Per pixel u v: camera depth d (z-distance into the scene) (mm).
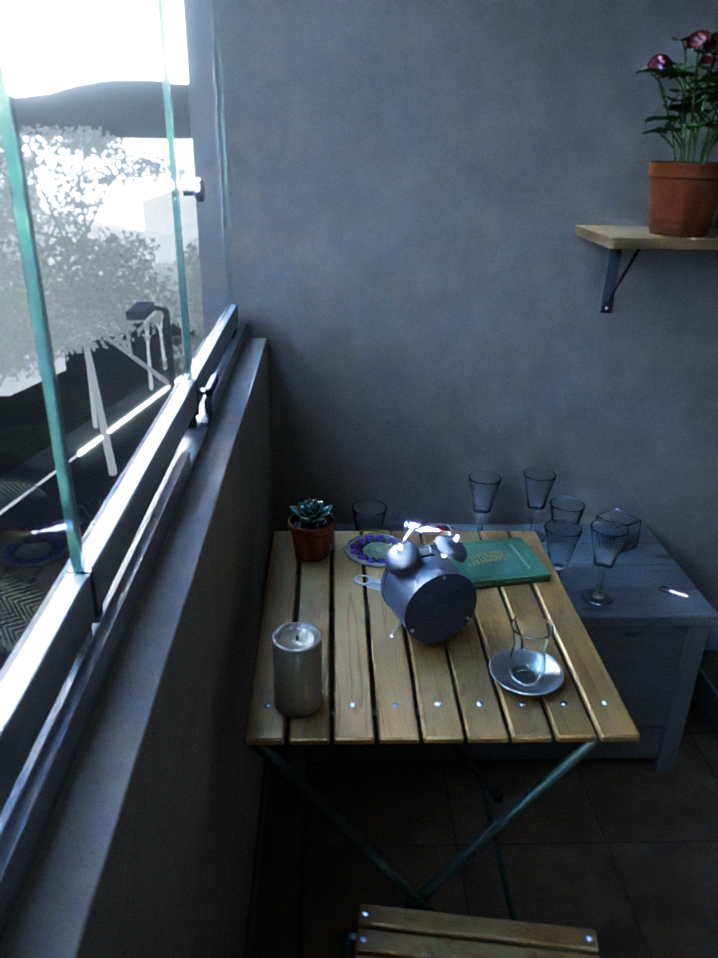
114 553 764
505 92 1636
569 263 1792
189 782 829
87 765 595
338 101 1633
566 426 1964
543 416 1950
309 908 1512
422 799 1765
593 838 1674
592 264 1794
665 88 1643
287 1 1554
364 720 1002
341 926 1479
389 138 1667
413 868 1598
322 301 1810
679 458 2013
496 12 1574
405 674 1088
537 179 1712
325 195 1711
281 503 2029
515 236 1762
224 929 1108
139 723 638
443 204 1727
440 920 1014
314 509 1340
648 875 1593
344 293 1803
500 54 1606
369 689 1058
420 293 1809
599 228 1691
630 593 1715
